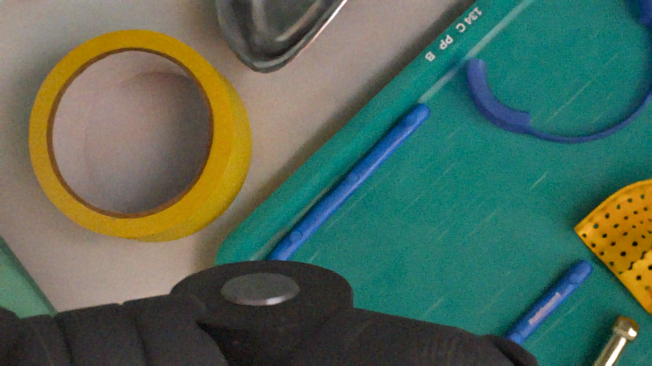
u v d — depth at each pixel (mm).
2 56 638
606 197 590
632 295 584
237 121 583
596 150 592
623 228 583
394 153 604
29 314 599
